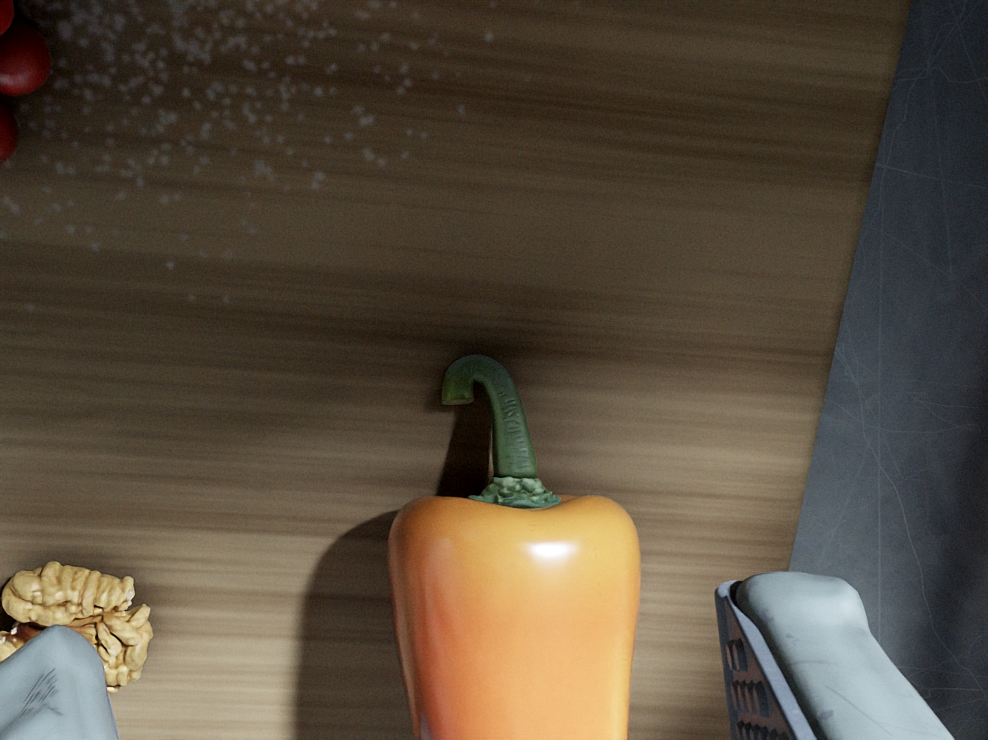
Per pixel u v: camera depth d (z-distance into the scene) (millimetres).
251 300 235
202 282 233
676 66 230
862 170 240
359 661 261
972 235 272
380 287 237
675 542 260
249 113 224
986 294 277
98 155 224
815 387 253
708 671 271
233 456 244
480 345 242
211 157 226
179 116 223
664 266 242
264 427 243
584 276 240
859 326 276
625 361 247
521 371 245
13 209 225
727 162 237
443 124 229
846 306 274
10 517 243
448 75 226
